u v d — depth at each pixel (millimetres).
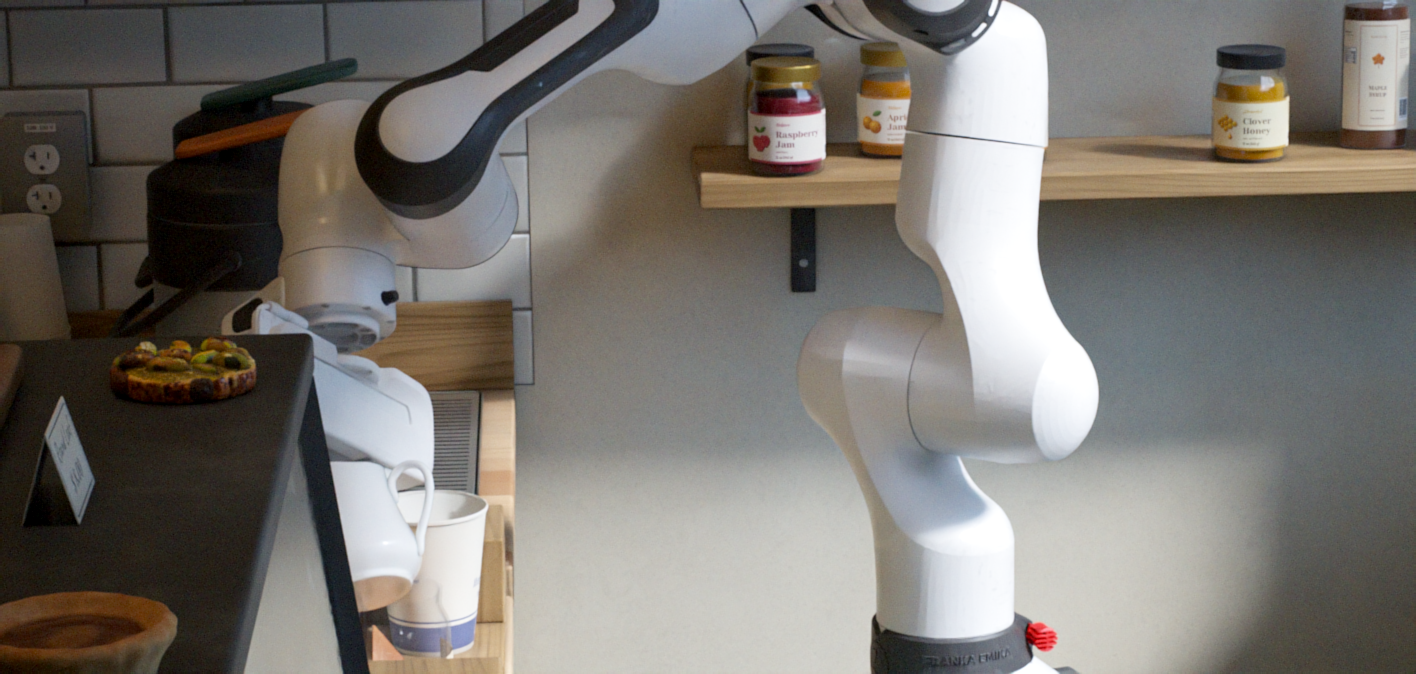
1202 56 3666
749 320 3707
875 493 2925
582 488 3739
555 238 3678
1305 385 3751
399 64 3629
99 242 3659
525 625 3771
